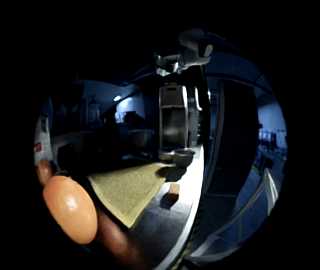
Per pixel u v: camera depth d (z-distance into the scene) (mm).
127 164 270
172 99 260
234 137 686
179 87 245
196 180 180
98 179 159
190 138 588
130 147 576
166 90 258
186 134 351
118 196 120
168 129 403
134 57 292
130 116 1056
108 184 149
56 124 156
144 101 1147
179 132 391
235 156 723
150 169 242
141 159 322
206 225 499
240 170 688
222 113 709
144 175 206
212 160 907
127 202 110
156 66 171
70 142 222
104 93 928
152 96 1042
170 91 252
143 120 1296
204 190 1038
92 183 136
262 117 872
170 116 387
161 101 285
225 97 610
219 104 691
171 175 213
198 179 183
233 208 557
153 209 104
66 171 81
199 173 212
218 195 923
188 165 232
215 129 809
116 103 1555
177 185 139
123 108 1473
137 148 510
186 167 237
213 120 3866
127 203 107
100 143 407
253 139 514
